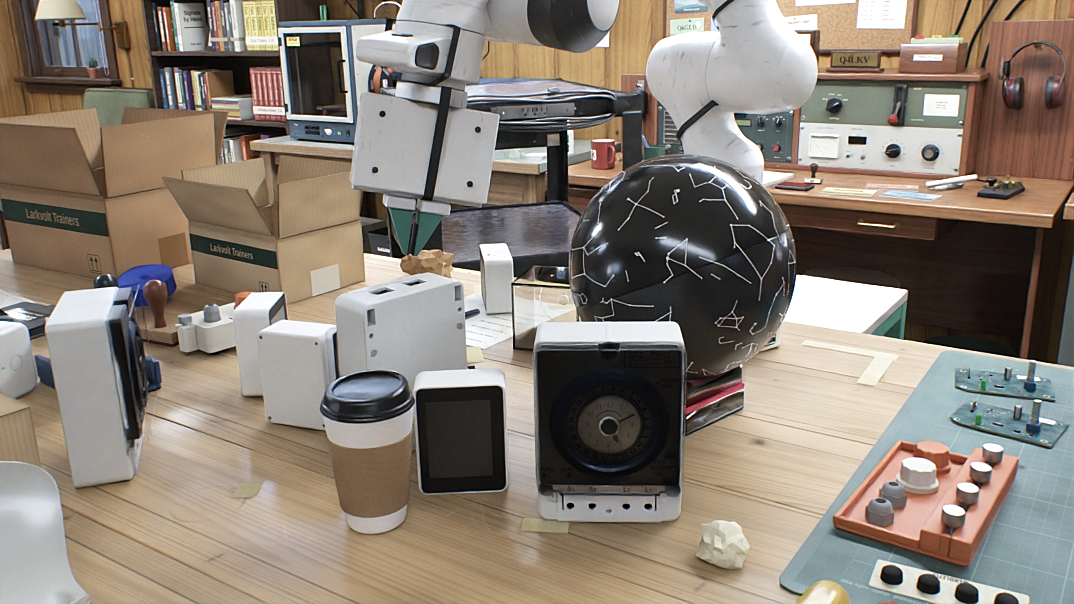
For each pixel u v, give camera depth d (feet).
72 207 4.446
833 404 2.869
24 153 4.465
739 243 2.434
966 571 1.998
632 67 11.854
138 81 17.709
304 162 4.525
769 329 2.564
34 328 3.669
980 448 2.546
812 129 9.752
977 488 2.140
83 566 2.117
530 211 9.535
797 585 1.966
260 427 2.816
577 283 2.636
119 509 2.362
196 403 3.006
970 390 2.912
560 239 8.315
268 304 3.005
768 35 4.031
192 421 2.872
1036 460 2.471
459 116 3.020
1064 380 2.985
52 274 4.617
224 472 2.541
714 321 2.452
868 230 8.505
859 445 2.598
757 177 4.353
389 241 9.499
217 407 2.971
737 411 2.838
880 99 9.298
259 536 2.221
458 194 3.071
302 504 2.362
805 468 2.477
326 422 2.135
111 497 2.423
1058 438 2.583
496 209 9.683
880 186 8.903
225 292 4.230
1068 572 1.985
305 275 4.069
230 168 4.456
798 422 2.752
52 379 3.137
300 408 2.776
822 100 9.620
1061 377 3.009
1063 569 1.996
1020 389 2.903
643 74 11.043
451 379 2.345
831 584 1.730
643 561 2.079
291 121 13.125
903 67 9.246
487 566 2.076
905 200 8.264
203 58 16.294
